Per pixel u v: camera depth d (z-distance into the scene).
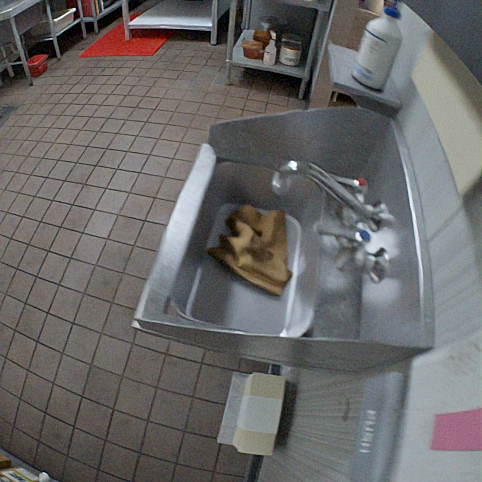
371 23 0.410
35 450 0.929
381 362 0.369
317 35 1.755
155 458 1.008
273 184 0.432
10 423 0.973
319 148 0.621
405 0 0.216
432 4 0.161
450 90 0.237
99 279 1.405
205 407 1.146
